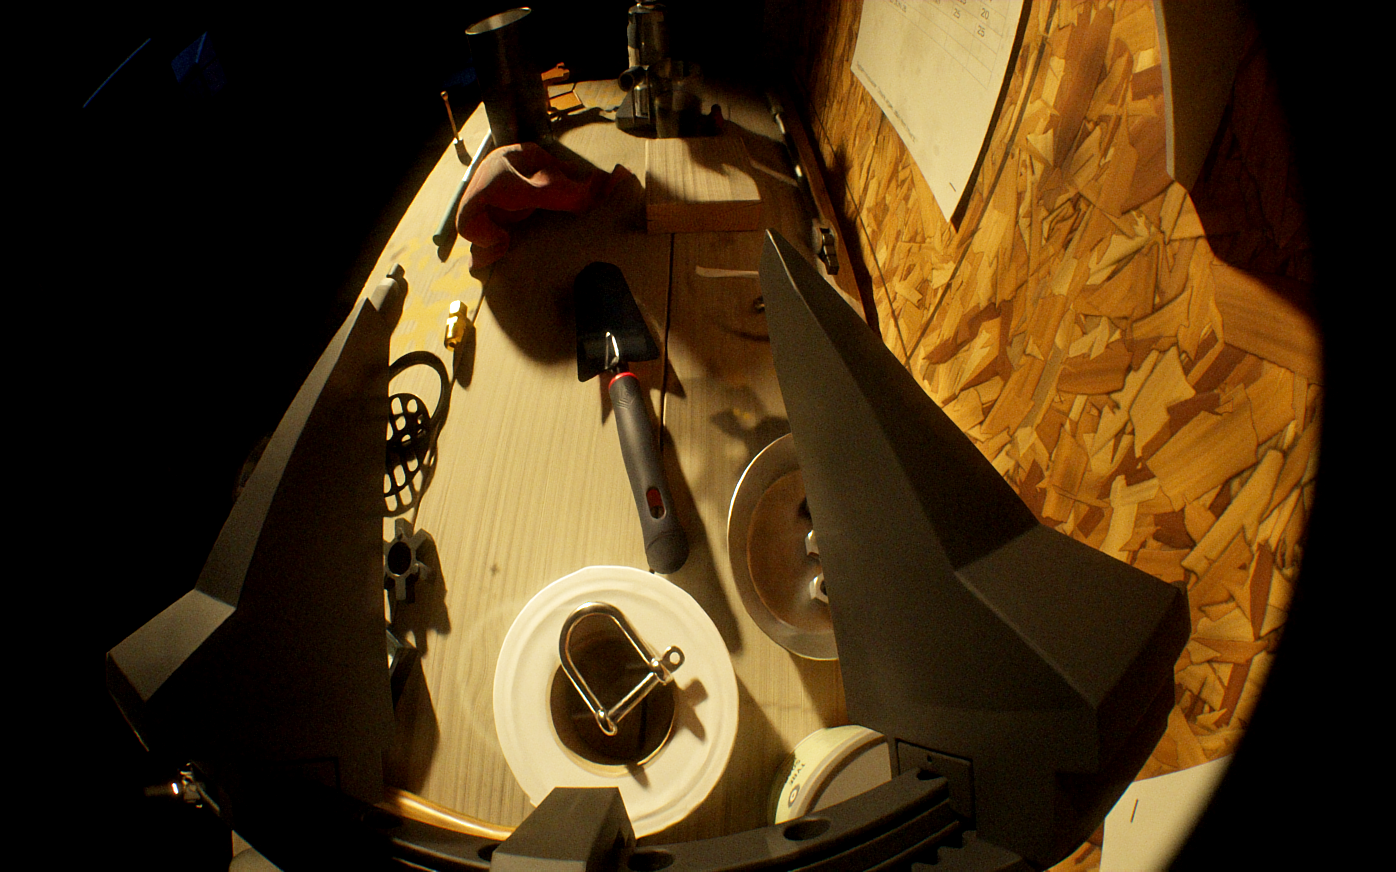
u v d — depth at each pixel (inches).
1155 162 2.86
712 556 11.78
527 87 20.70
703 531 12.21
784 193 20.89
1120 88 3.31
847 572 2.29
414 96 131.55
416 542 11.52
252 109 139.33
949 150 10.09
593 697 7.83
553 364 15.82
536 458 13.78
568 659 8.34
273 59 144.79
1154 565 2.73
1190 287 2.41
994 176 8.19
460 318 16.58
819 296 2.35
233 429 54.78
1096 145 4.37
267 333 68.39
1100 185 4.47
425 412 14.52
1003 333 8.28
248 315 72.98
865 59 15.31
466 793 7.88
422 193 23.67
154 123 72.52
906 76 12.06
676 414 14.42
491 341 16.61
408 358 16.26
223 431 54.52
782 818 6.20
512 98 20.59
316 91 174.39
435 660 10.08
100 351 52.34
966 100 8.76
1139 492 3.46
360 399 2.58
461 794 7.84
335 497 2.23
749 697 9.49
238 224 104.72
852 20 16.43
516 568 11.78
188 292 87.00
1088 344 5.20
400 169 97.66
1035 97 5.98
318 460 2.09
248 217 105.39
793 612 10.23
